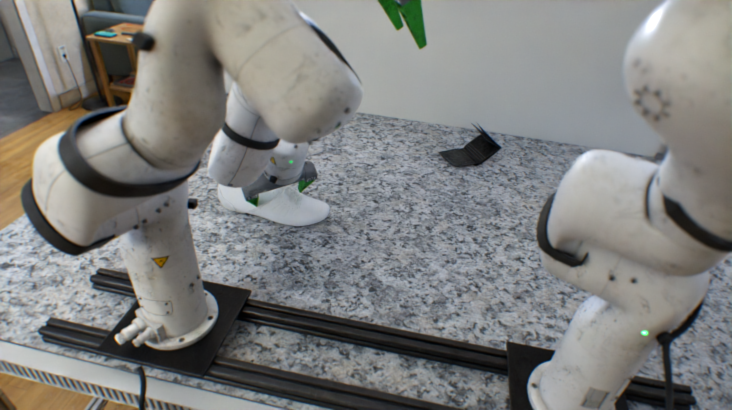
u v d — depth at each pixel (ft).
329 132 1.539
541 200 3.810
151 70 1.176
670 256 1.270
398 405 2.119
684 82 0.814
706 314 2.853
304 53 1.193
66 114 10.399
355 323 2.478
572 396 1.935
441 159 4.266
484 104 4.676
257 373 2.203
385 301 2.757
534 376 2.221
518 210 3.663
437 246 3.219
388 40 4.487
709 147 0.867
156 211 1.822
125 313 2.536
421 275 2.965
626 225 1.304
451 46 4.403
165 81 1.190
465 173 4.085
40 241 2.961
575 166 1.412
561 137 4.719
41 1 9.594
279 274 2.879
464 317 2.697
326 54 1.246
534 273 3.058
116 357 2.183
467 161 4.203
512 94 4.559
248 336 2.474
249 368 2.204
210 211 3.360
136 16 10.546
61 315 2.490
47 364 2.250
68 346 2.313
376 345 2.443
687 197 1.089
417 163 4.171
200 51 1.219
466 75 4.539
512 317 2.723
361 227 3.334
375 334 2.427
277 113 1.217
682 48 0.810
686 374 2.467
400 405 2.120
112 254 2.913
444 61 4.501
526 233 3.418
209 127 1.353
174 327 2.213
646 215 1.274
